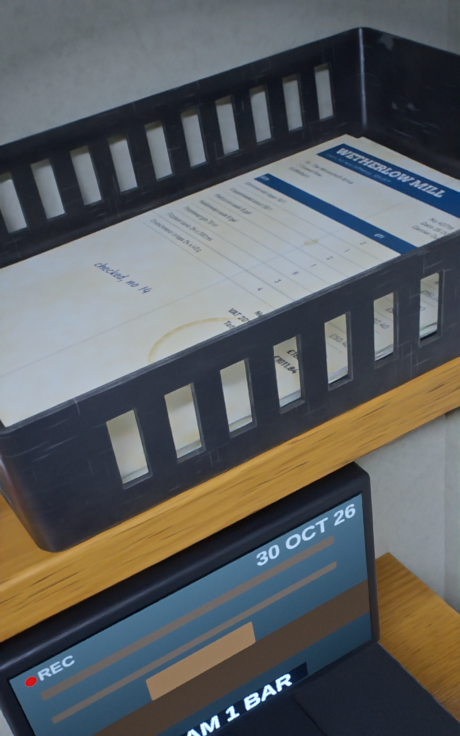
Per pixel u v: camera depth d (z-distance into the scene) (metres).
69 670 0.570
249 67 0.577
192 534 0.404
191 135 0.593
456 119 0.566
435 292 0.465
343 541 0.646
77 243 0.550
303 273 0.494
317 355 0.387
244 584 0.615
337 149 0.605
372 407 0.424
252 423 0.391
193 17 0.555
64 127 0.537
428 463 0.896
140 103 0.553
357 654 0.780
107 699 0.602
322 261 0.501
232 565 0.599
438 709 0.732
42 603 0.380
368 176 0.570
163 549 0.400
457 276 0.406
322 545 0.637
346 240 0.515
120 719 0.619
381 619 0.870
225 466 0.394
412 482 0.898
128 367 0.448
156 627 0.591
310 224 0.533
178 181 0.589
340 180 0.571
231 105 0.597
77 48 0.529
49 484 0.349
